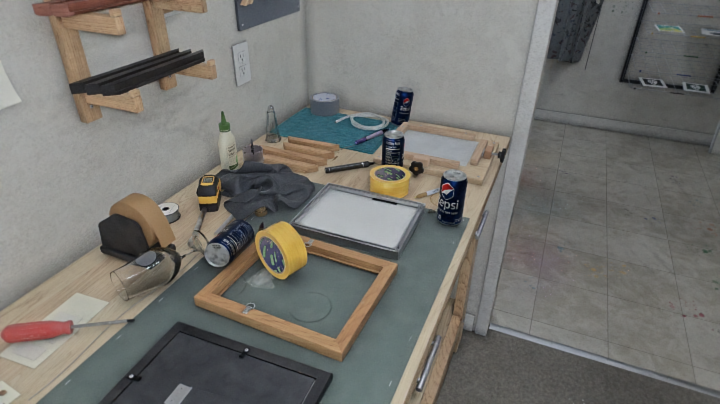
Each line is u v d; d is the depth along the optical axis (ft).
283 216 3.756
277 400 2.314
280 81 5.282
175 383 2.390
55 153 3.039
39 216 3.032
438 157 4.424
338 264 3.263
